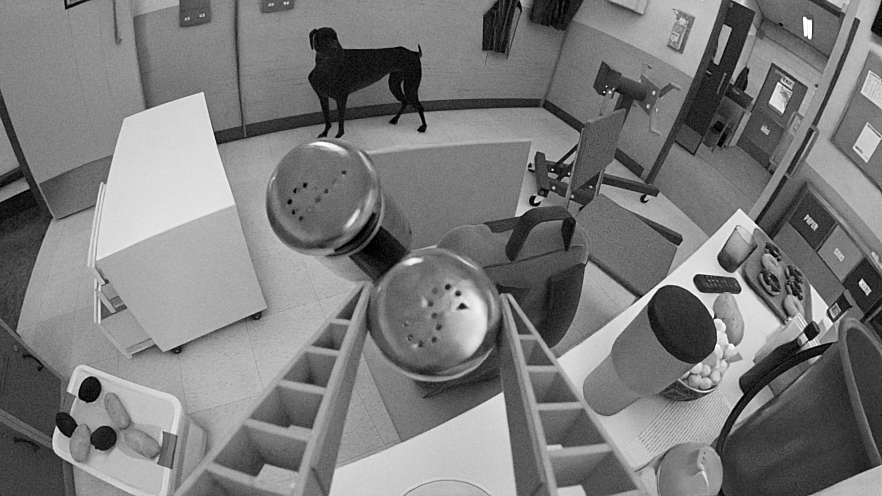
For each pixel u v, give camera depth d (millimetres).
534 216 397
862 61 697
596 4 2384
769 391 404
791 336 382
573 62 2845
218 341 1056
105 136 1178
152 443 517
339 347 115
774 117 4349
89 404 527
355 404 1020
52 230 1121
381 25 2021
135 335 824
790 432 184
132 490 425
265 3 1514
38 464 328
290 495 52
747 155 5042
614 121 1058
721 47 3197
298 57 1891
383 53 1872
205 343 1035
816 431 148
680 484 179
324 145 132
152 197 785
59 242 1090
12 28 443
